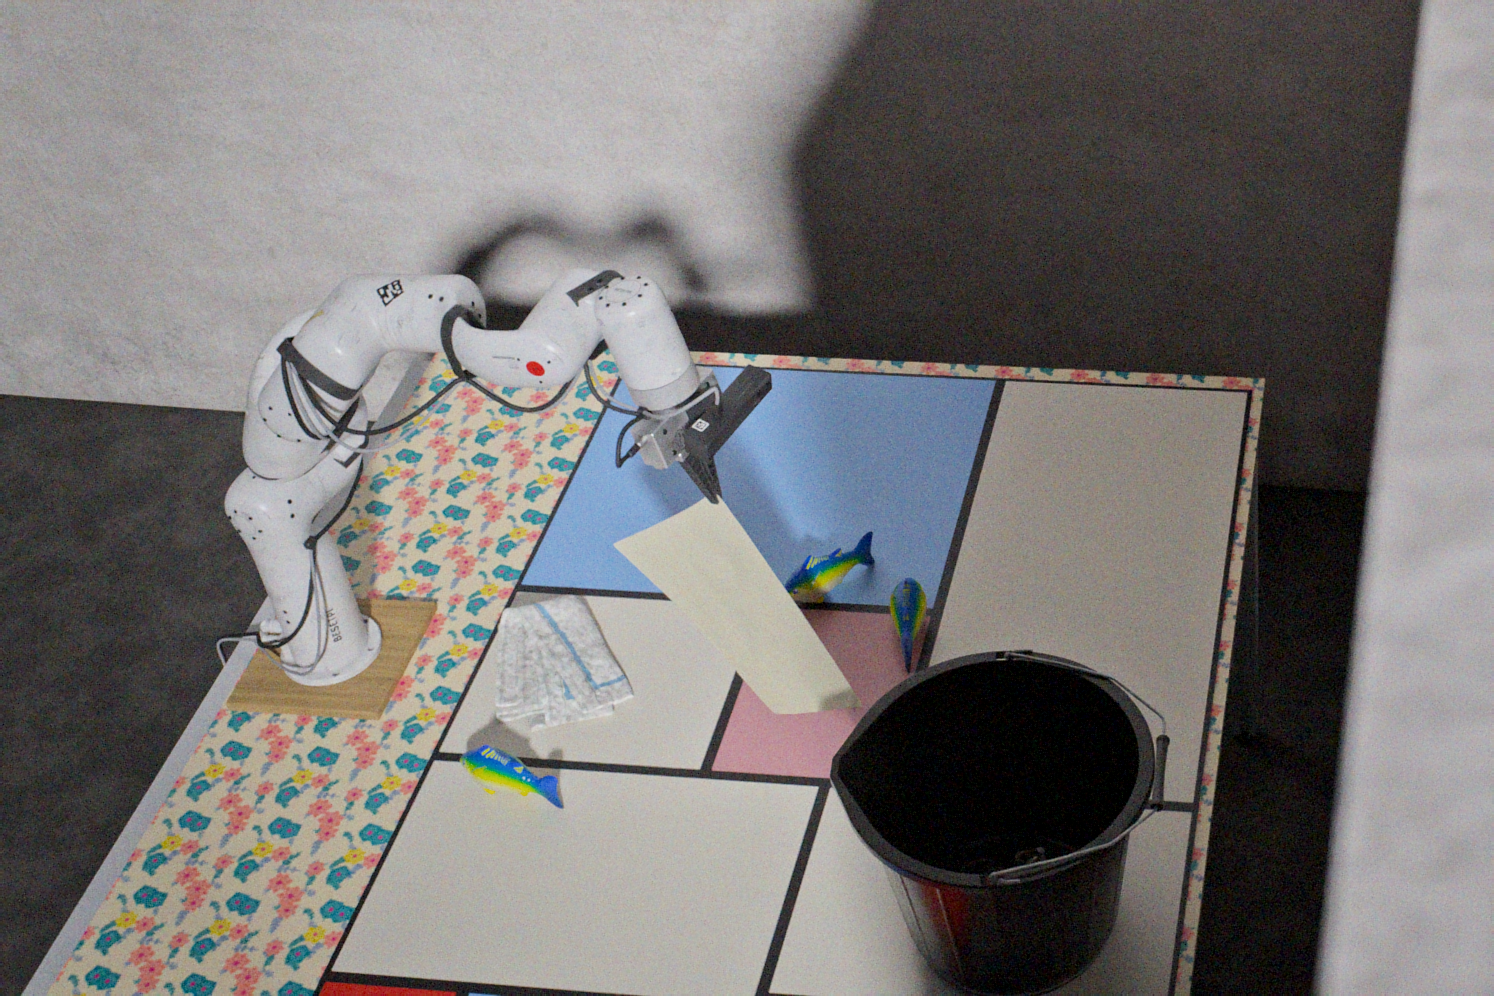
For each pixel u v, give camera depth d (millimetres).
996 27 3678
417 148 4012
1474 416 198
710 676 2819
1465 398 200
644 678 2820
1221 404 3224
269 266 4242
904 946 2477
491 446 3202
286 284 4264
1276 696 3788
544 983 2452
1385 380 4023
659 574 2609
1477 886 157
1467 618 178
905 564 2974
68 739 3794
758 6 3719
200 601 4057
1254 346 4018
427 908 2540
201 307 4334
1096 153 3806
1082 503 3061
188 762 2732
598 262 4118
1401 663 174
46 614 4042
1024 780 2541
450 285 2349
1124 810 2279
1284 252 3878
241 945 2509
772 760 2703
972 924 2292
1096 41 3667
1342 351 3996
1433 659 174
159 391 4496
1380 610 179
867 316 4105
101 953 2506
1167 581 2932
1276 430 4134
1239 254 3895
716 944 2487
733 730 2744
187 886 2579
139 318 4377
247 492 2637
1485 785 164
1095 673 2429
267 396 2398
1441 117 238
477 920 2524
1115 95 3727
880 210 3948
